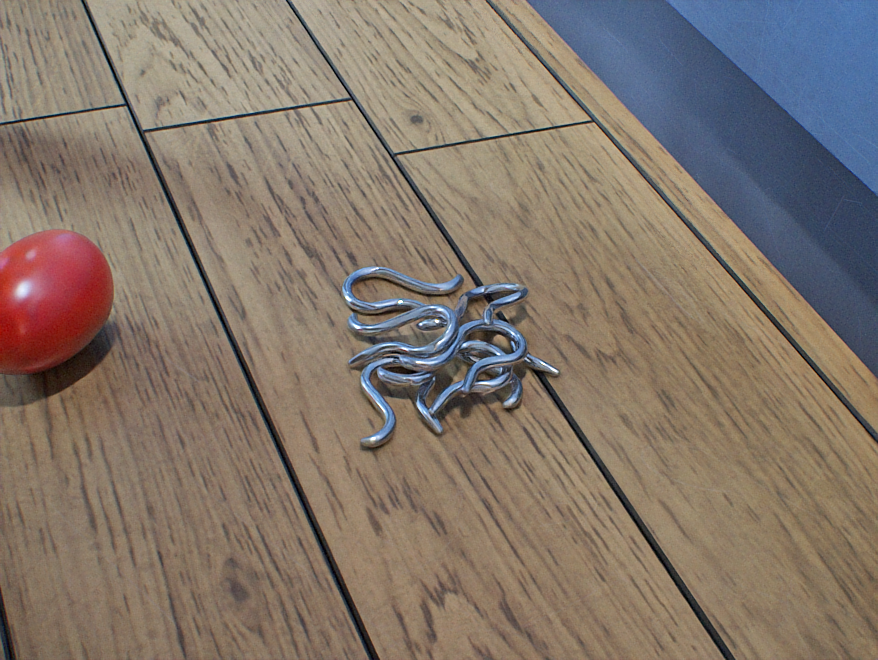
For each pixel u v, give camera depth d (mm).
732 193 691
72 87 765
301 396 585
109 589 502
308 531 528
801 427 585
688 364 613
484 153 733
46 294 559
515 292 631
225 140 731
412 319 608
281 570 513
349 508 539
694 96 706
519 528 535
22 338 554
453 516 538
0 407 571
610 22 772
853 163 546
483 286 639
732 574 522
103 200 685
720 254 676
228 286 639
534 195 706
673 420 585
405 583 512
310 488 545
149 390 583
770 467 566
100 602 497
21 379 584
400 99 771
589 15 793
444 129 750
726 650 495
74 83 768
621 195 710
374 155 727
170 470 549
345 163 720
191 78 778
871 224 593
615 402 592
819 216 627
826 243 626
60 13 829
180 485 543
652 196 711
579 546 529
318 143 733
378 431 564
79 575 506
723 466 565
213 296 635
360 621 498
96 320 578
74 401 576
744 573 522
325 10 847
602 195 709
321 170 714
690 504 548
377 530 531
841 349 625
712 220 697
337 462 557
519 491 550
